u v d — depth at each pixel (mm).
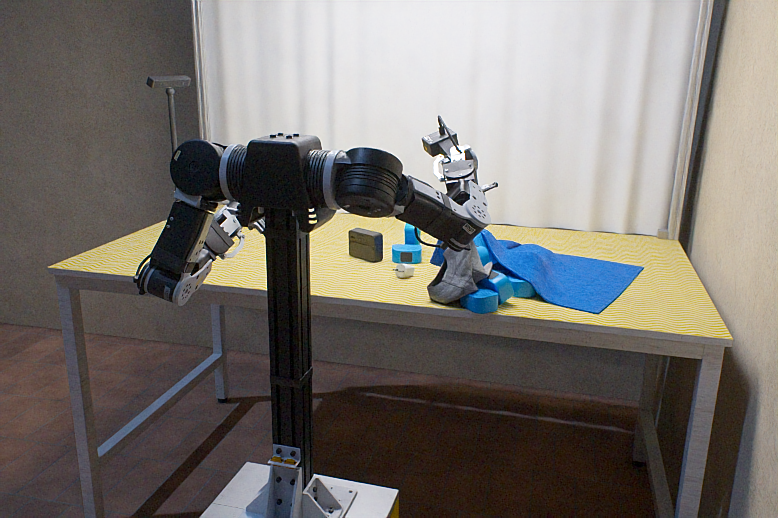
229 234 1392
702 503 1828
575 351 2900
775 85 1511
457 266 1588
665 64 2122
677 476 2160
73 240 3358
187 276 1251
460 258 1586
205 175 1199
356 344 3142
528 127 2263
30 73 3160
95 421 2666
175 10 2911
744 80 1771
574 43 2163
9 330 3507
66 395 2862
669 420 2356
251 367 3131
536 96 2230
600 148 2221
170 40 2954
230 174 1185
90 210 3287
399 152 2406
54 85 3148
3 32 3135
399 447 2515
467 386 2983
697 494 1562
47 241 3396
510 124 2284
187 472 2352
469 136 2324
